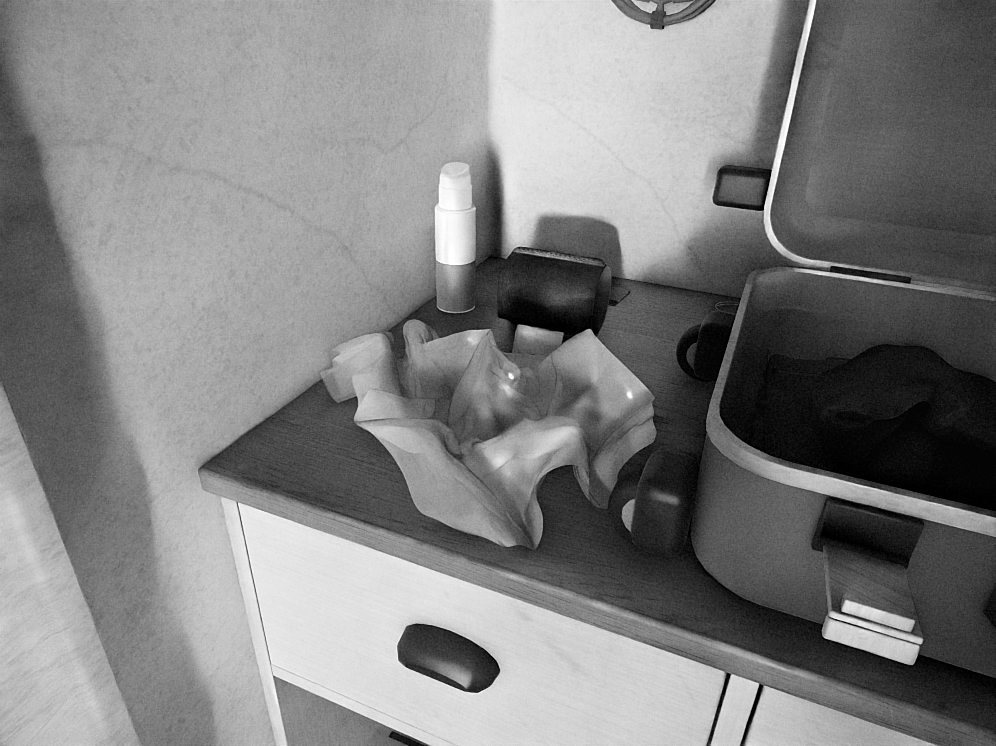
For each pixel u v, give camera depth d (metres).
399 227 0.789
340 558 0.564
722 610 0.445
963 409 0.408
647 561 0.483
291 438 0.605
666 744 0.505
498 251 1.047
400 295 0.825
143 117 0.452
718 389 0.446
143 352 0.492
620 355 0.765
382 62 0.689
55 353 0.430
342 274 0.703
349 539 0.522
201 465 0.572
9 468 0.398
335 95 0.632
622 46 0.851
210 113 0.503
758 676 0.420
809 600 0.408
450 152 0.867
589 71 0.880
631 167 0.912
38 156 0.395
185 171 0.493
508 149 0.969
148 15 0.440
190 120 0.488
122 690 0.543
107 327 0.461
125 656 0.538
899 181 0.684
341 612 0.598
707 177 0.880
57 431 0.443
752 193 0.691
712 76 0.826
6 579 0.416
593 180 0.940
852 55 0.662
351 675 0.638
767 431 0.513
